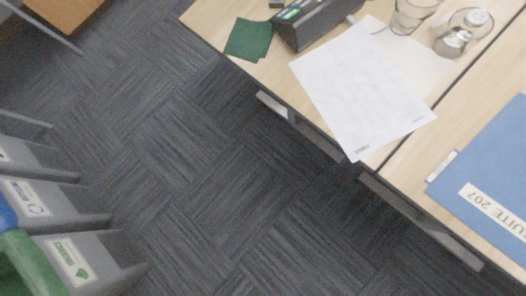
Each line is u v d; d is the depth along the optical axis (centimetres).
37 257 81.3
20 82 169.6
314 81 57.8
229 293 118.4
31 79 168.9
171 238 128.9
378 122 53.3
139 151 143.8
